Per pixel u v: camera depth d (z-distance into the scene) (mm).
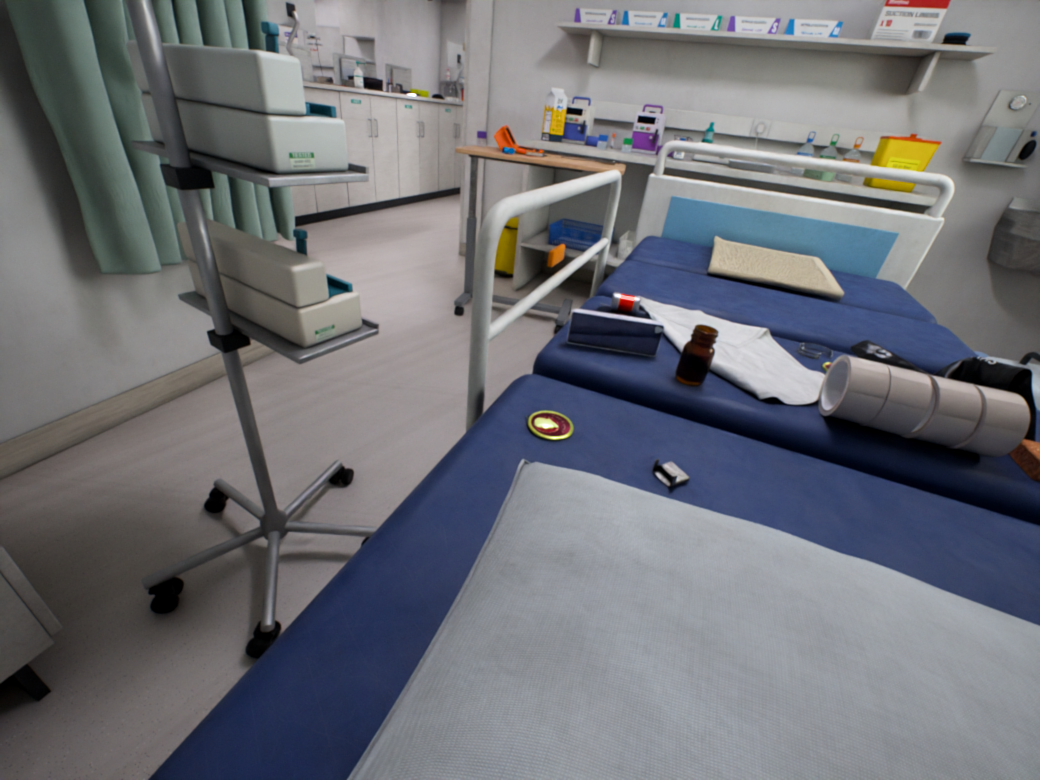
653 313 972
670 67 2553
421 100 5060
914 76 2174
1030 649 237
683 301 1077
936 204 1407
